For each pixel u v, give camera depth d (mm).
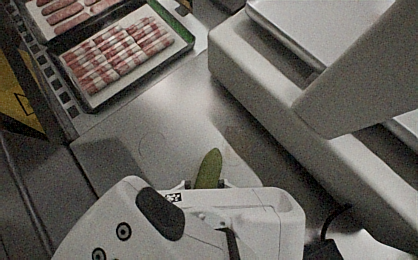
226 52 225
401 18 82
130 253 71
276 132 248
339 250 231
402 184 166
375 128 184
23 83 353
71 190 227
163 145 283
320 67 183
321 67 182
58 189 209
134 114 302
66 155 268
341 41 196
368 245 232
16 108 876
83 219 79
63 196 208
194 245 77
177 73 326
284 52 218
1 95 806
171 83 319
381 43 93
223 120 294
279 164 268
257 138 282
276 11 213
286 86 203
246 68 214
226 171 267
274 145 278
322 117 160
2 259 982
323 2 215
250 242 131
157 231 72
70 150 286
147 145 284
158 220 77
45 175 206
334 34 199
